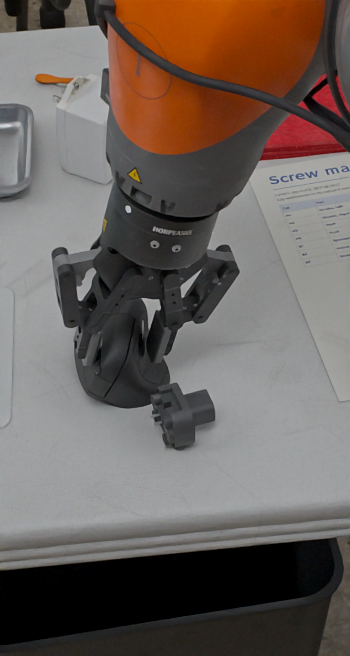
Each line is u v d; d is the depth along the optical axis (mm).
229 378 1254
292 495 1173
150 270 1149
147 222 1086
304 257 1346
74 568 1850
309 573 1687
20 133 1463
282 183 1412
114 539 1174
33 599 1873
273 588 1879
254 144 1029
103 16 984
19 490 1181
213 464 1195
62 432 1219
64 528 1160
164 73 972
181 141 1009
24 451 1207
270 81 977
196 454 1202
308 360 1266
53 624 1909
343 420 1222
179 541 1182
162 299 1177
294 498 1172
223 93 972
